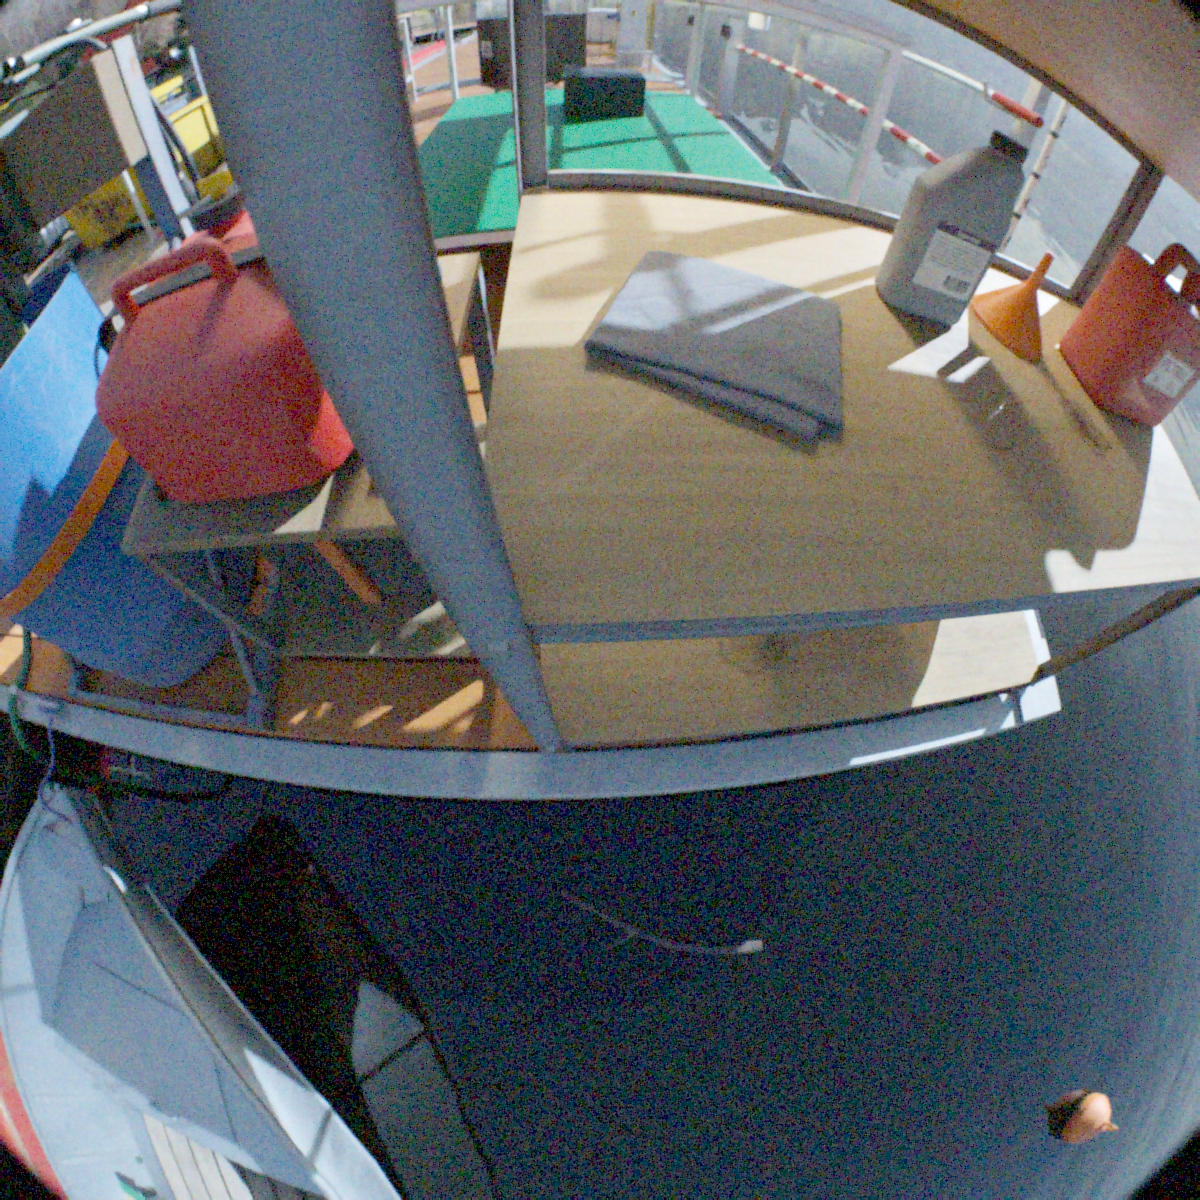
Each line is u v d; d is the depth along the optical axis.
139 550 0.414
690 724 0.714
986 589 0.282
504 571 0.201
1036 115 0.400
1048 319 0.476
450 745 0.752
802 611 0.274
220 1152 0.412
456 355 0.106
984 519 0.307
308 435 0.369
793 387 0.338
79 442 0.384
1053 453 0.347
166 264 0.238
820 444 0.327
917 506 0.308
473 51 4.208
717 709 0.724
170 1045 0.565
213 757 0.709
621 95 1.442
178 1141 0.469
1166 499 0.343
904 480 0.317
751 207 0.497
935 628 0.781
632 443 0.320
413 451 0.133
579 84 1.389
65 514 0.388
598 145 1.318
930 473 0.322
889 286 0.400
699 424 0.329
